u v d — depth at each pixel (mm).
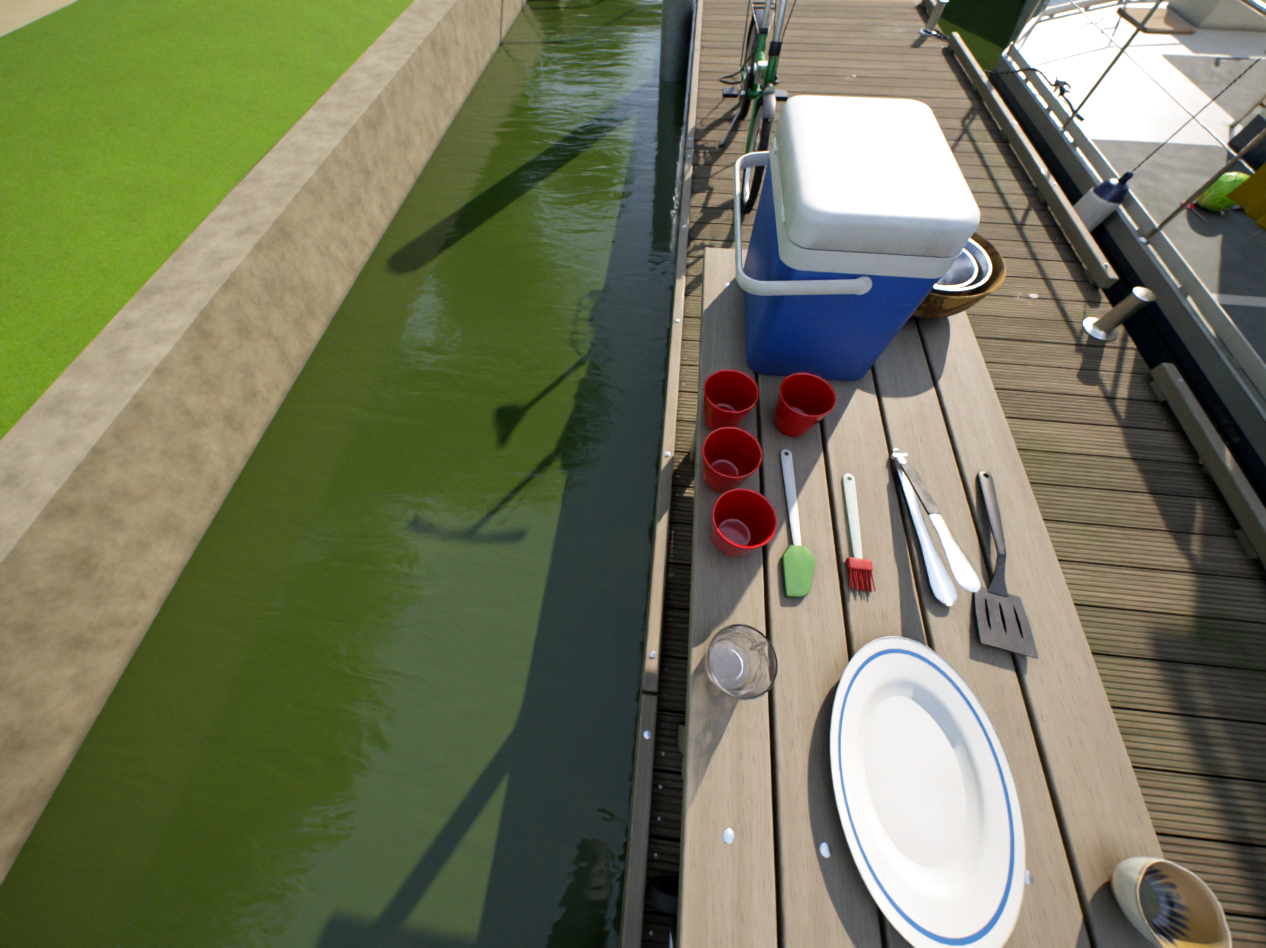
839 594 673
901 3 3828
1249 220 2275
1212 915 456
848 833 514
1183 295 2010
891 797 546
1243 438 1738
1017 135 2574
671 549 1467
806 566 684
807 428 773
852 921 496
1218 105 2880
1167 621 1327
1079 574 1402
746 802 551
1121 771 557
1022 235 2236
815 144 669
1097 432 1658
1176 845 1073
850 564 682
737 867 521
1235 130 2722
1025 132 3003
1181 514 1493
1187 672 1259
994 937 469
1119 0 3794
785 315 739
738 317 963
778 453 795
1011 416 1700
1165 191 2408
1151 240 2170
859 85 3072
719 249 1076
